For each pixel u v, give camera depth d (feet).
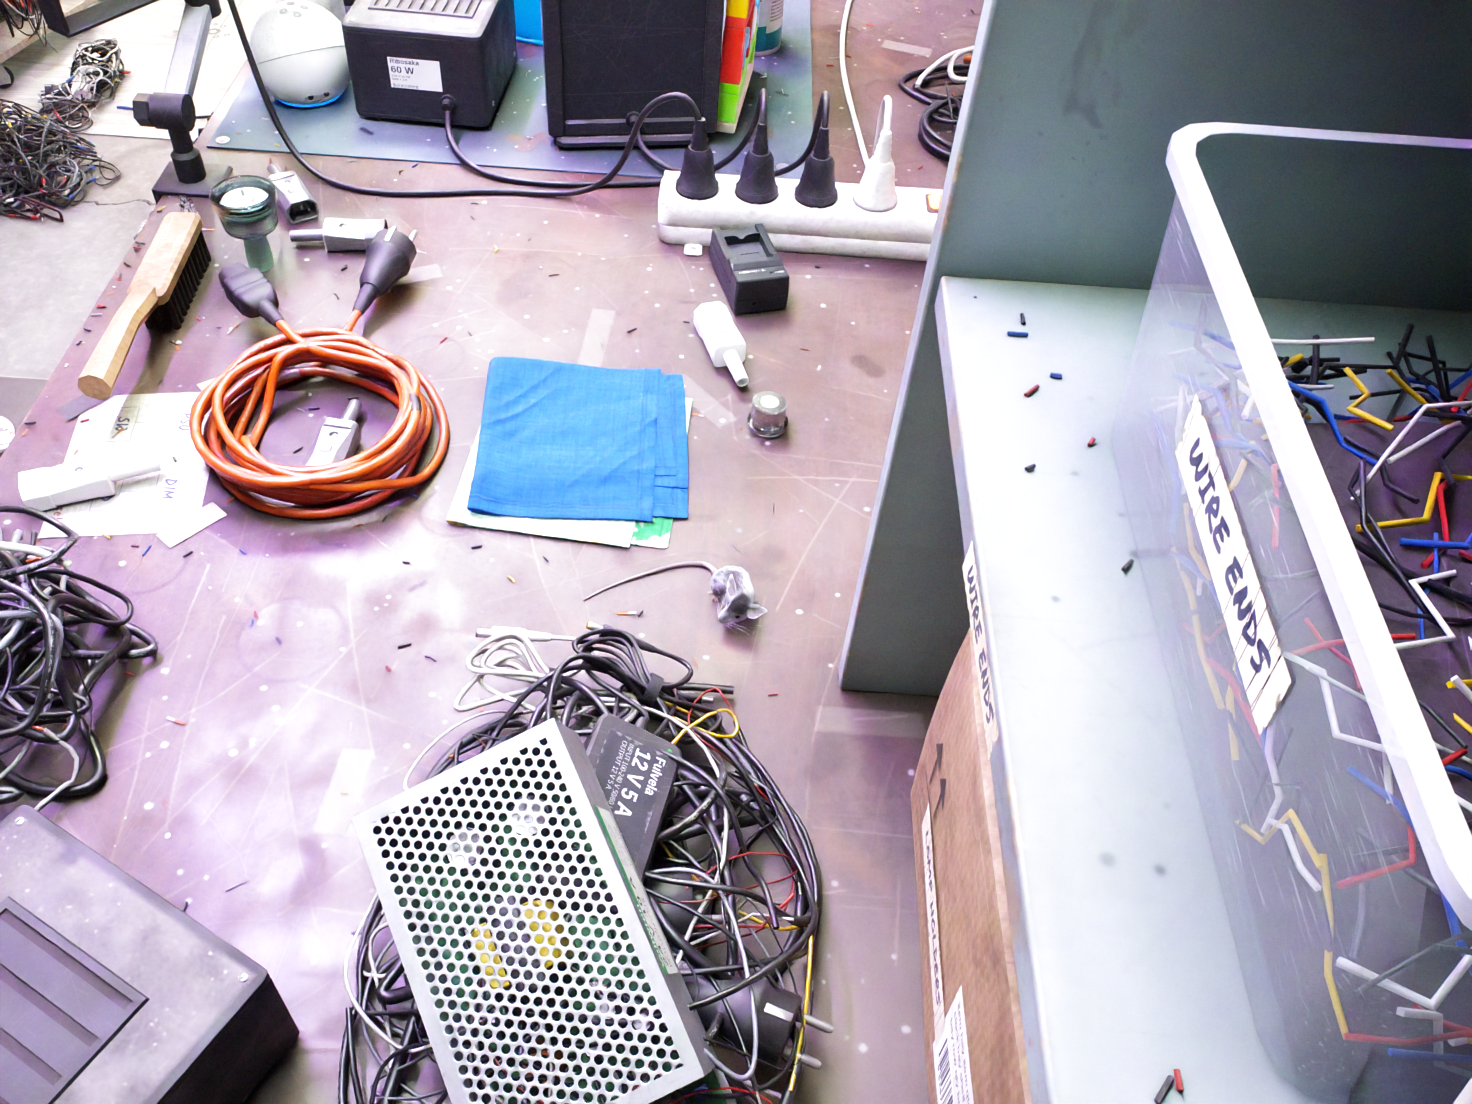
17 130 8.711
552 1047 1.811
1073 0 1.491
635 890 1.924
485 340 3.296
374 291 3.276
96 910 1.929
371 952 2.120
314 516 2.829
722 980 2.000
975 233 1.742
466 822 1.927
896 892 2.289
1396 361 1.421
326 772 2.405
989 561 1.426
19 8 9.788
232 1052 1.874
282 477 2.738
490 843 1.912
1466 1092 0.375
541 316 3.374
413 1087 2.023
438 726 2.486
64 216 8.511
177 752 2.420
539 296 3.433
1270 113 1.585
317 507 2.868
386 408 3.103
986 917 1.730
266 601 2.678
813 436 3.102
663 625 2.681
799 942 2.012
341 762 2.421
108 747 2.421
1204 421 1.216
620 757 2.194
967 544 1.492
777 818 2.333
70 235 8.373
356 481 2.804
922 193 3.615
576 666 2.389
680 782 2.216
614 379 3.170
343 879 2.259
